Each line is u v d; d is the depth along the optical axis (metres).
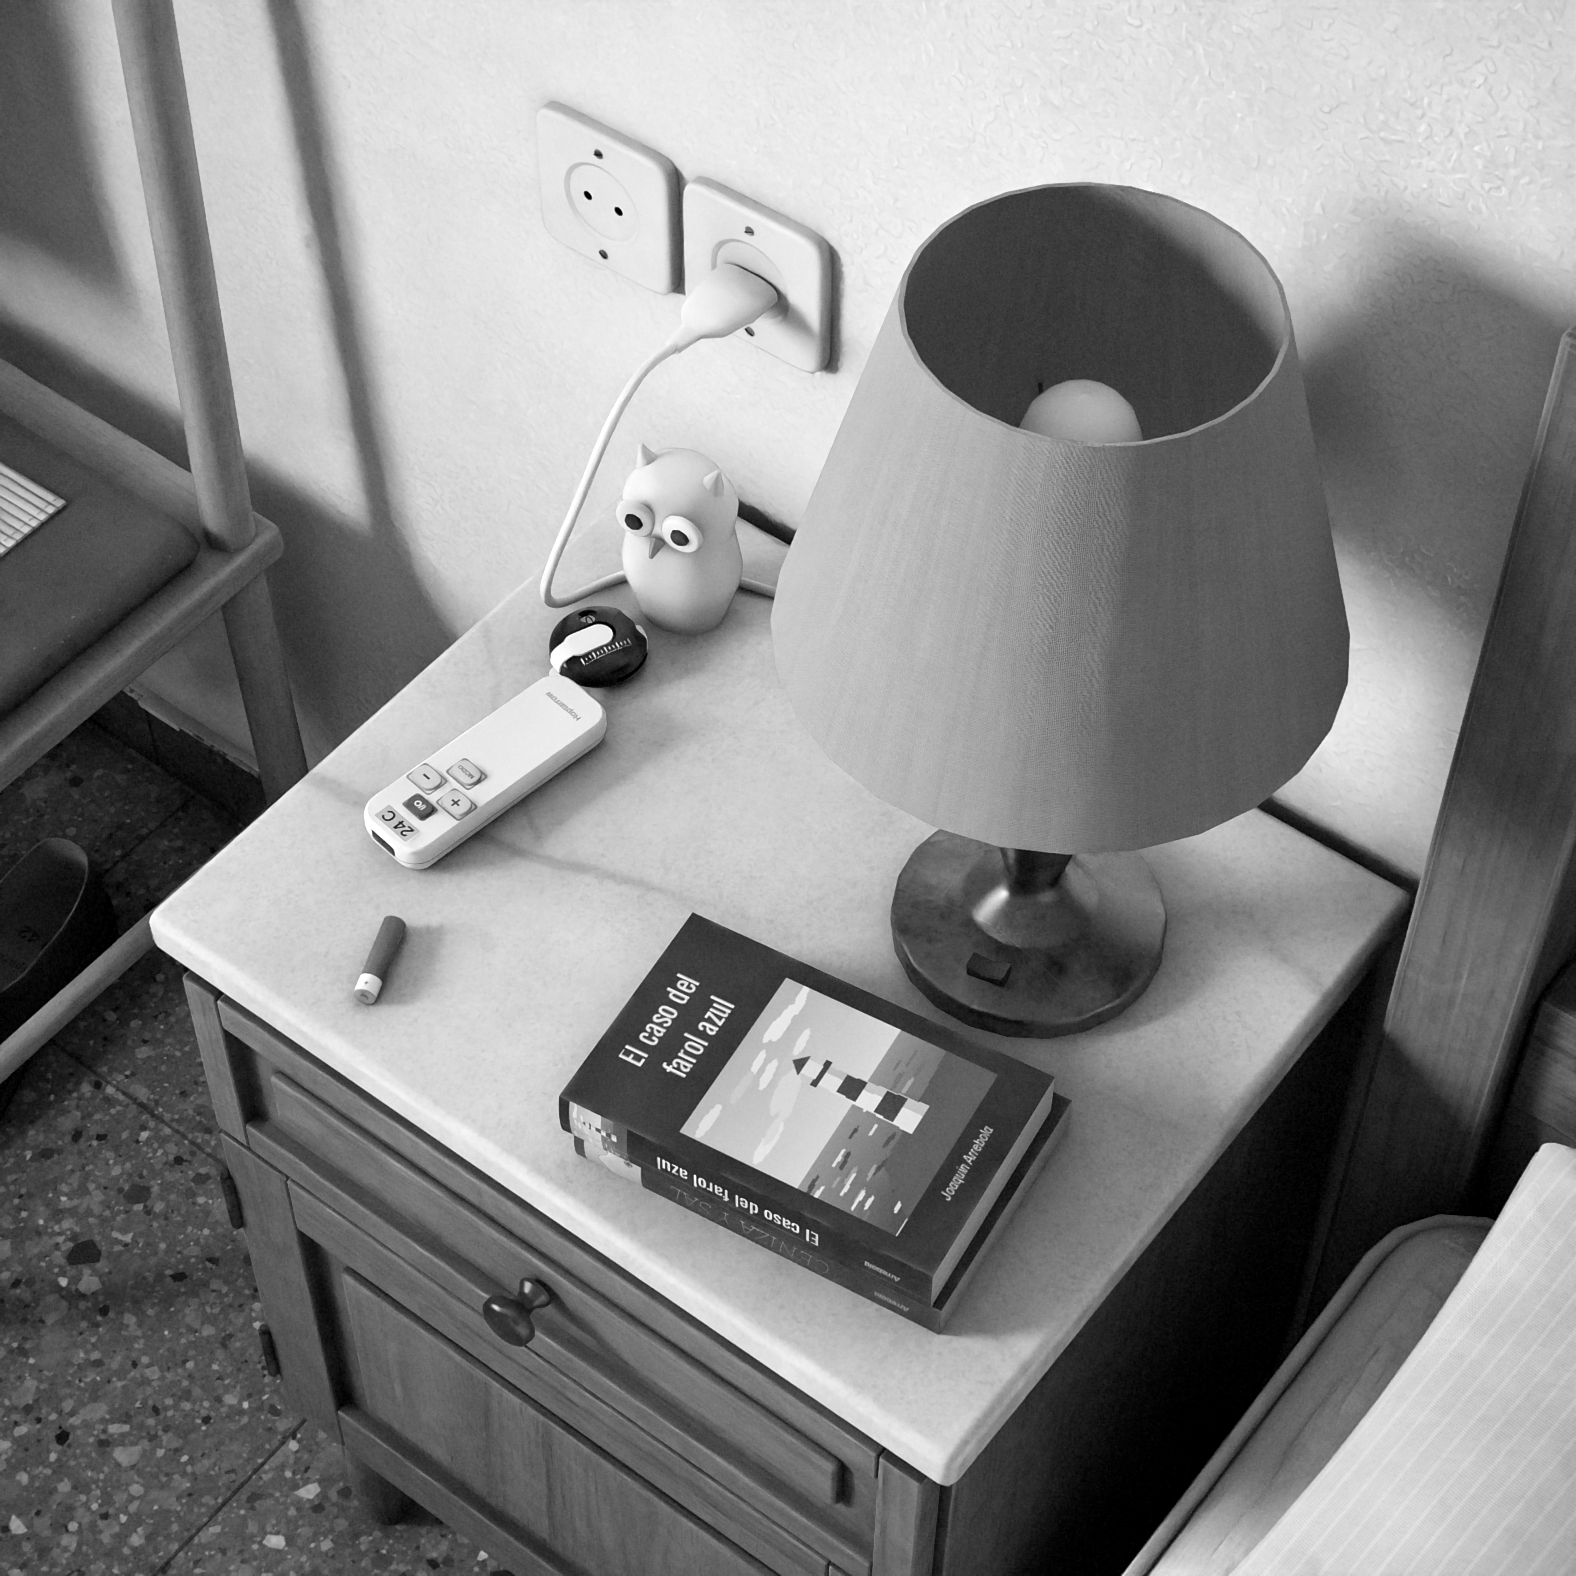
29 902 2.144
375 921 1.424
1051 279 1.238
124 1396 1.940
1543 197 1.158
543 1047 1.381
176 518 1.827
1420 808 1.423
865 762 1.210
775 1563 1.444
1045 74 1.280
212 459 1.757
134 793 2.245
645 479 1.473
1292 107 1.208
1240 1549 1.305
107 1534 1.881
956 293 1.226
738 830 1.458
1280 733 1.202
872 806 1.467
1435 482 1.287
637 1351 1.395
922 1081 1.316
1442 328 1.231
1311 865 1.446
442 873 1.442
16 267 1.943
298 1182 1.523
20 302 1.969
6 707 1.717
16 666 1.722
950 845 1.431
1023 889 1.383
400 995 1.398
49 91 1.785
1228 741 1.184
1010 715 1.163
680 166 1.468
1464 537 1.296
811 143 1.399
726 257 1.476
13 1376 1.948
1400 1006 1.388
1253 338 1.213
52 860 2.136
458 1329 1.512
